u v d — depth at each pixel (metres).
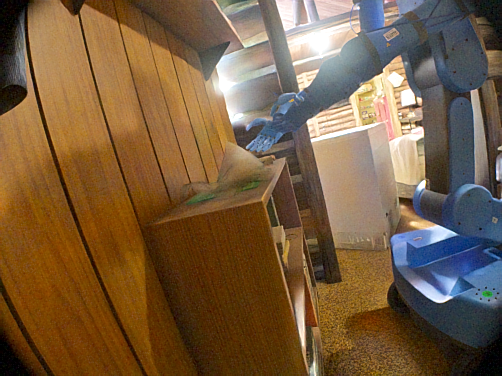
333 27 3.373
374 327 1.046
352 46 0.590
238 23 1.282
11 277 0.245
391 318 1.063
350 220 1.737
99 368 0.321
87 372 0.301
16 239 0.263
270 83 1.327
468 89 0.601
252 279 0.478
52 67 0.355
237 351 0.523
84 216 0.370
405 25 0.532
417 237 0.963
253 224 0.454
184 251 0.493
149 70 0.652
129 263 0.440
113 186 0.445
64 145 0.359
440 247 0.892
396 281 0.931
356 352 0.948
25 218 0.280
